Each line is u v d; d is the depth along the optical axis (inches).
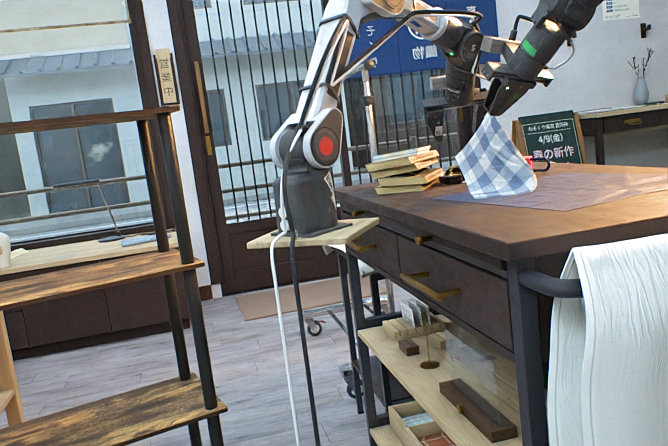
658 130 186.07
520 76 42.34
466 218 36.96
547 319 31.04
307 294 154.15
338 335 121.59
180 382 65.83
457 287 37.37
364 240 57.11
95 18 150.56
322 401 93.17
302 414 89.75
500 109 45.06
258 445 82.40
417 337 61.44
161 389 64.59
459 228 34.20
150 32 151.74
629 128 164.09
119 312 133.06
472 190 47.75
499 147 45.35
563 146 165.64
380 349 59.48
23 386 115.69
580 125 169.73
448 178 54.88
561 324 29.47
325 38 37.53
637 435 26.66
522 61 41.81
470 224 34.87
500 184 46.34
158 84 152.50
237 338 127.58
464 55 46.19
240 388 101.89
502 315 32.12
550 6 39.07
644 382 26.55
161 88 152.76
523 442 32.09
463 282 36.38
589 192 40.62
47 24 148.42
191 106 155.30
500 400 46.17
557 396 29.84
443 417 44.68
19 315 128.73
